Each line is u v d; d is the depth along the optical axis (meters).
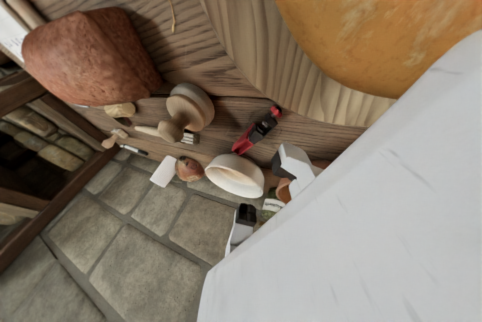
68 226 0.488
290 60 0.107
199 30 0.133
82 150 0.616
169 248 0.391
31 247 0.457
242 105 0.191
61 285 0.369
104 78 0.142
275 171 0.077
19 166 0.808
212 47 0.142
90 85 0.142
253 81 0.133
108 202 0.524
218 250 0.366
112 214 0.491
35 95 0.419
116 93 0.157
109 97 0.158
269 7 0.086
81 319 0.315
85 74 0.133
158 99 0.248
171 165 0.471
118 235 0.438
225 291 0.066
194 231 0.407
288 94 0.130
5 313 0.345
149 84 0.181
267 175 0.332
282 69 0.115
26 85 0.398
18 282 0.389
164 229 0.426
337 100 0.118
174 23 0.134
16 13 0.195
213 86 0.182
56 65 0.126
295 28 0.050
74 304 0.337
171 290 0.329
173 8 0.125
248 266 0.052
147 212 0.470
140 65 0.165
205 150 0.345
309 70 0.108
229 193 0.464
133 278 0.357
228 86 0.174
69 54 0.121
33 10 0.170
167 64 0.179
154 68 0.184
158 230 0.427
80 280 0.374
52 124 0.522
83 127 0.552
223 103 0.201
